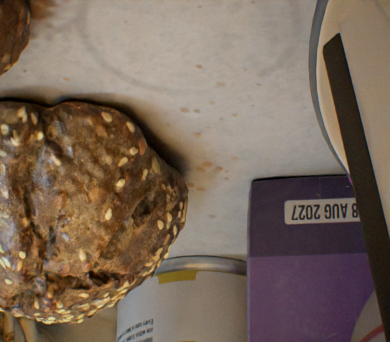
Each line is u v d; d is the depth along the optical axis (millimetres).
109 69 387
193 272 511
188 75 390
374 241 67
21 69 388
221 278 511
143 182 417
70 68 387
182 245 505
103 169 404
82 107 400
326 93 214
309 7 356
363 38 82
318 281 433
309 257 436
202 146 431
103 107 402
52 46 376
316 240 438
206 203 470
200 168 445
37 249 415
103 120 400
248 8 357
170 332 504
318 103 214
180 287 510
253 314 431
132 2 355
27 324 546
